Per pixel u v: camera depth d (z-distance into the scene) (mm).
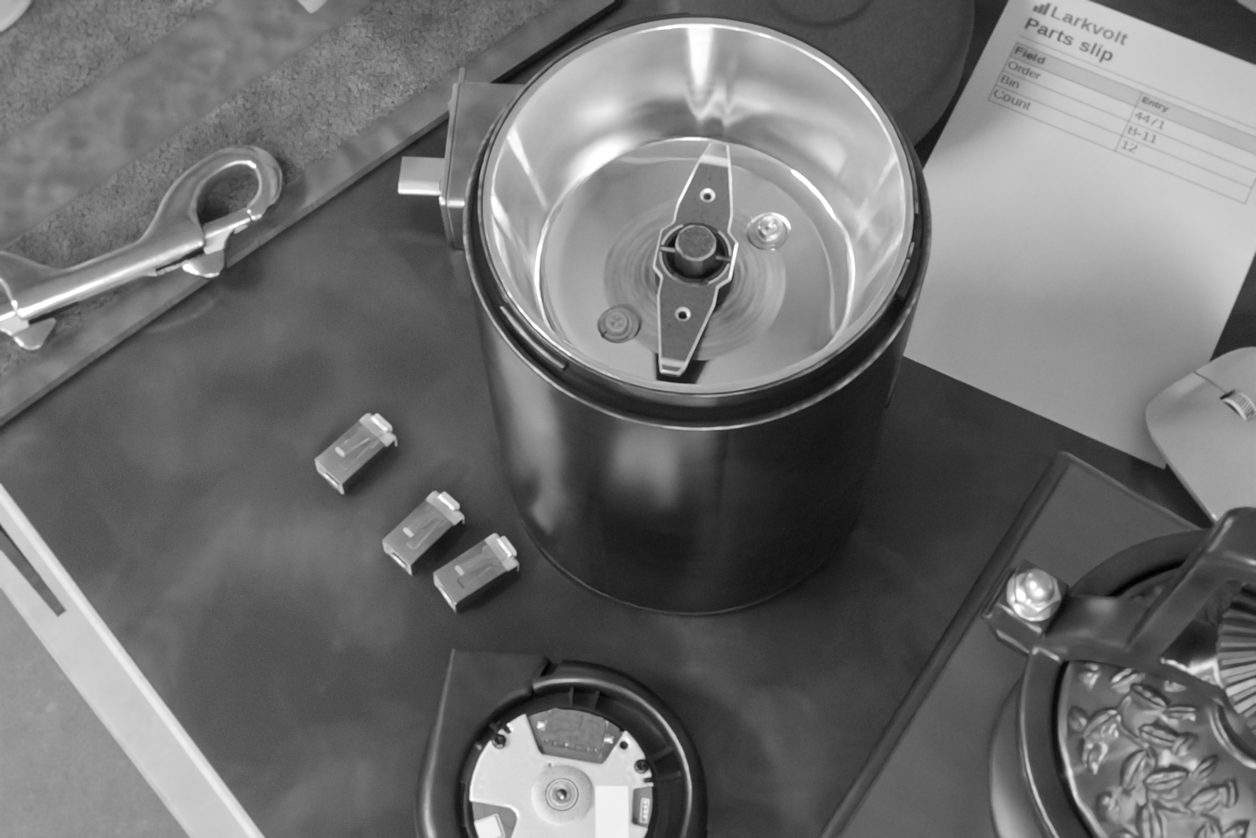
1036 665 389
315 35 631
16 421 581
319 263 602
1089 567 452
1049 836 377
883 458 574
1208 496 548
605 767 503
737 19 462
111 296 592
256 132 616
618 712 521
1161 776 367
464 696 515
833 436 459
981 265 600
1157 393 582
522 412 468
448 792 505
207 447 577
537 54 629
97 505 570
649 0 641
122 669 880
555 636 553
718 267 471
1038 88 626
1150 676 375
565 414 444
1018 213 607
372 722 543
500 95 592
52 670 1376
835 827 431
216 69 626
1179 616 340
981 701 439
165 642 553
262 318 594
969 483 571
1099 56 630
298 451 576
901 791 431
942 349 588
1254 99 623
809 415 436
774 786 535
